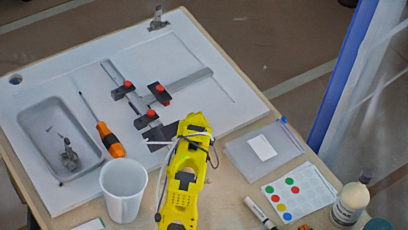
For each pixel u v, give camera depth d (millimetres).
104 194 1188
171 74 1503
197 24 1641
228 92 1481
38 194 1267
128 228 1255
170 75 1501
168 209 1050
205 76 1496
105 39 1547
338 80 1361
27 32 2666
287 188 1351
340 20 2924
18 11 2741
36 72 1458
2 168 2229
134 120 1384
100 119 1398
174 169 1053
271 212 1313
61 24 2715
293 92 2606
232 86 1494
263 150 1370
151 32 1578
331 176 1386
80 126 1345
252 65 2678
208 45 1570
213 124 1418
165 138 1204
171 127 1216
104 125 1358
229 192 1334
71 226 1243
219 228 1277
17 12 2736
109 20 2759
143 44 1555
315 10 2948
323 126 1475
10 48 2598
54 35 2670
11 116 1372
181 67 1520
